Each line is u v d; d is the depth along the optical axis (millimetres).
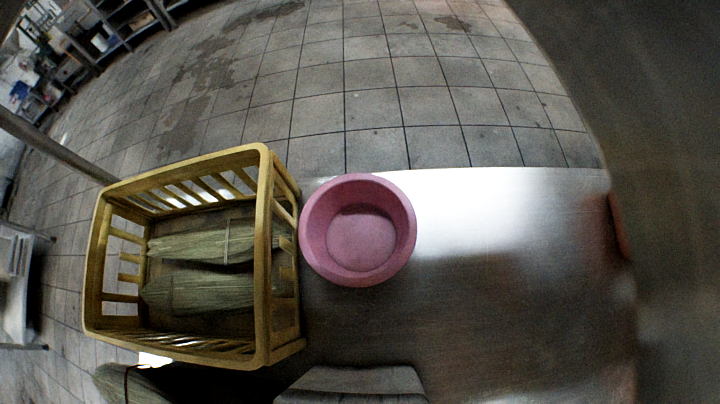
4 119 149
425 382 429
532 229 483
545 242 471
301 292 507
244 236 511
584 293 425
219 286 470
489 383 409
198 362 293
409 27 991
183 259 523
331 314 488
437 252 497
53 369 715
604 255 438
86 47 1247
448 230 506
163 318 520
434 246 501
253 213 565
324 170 806
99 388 289
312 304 497
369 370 412
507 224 494
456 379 422
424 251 501
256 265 323
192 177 434
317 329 482
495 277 468
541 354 408
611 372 356
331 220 535
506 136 769
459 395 412
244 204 569
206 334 496
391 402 262
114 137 1081
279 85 954
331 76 931
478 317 451
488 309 452
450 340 446
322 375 377
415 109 836
